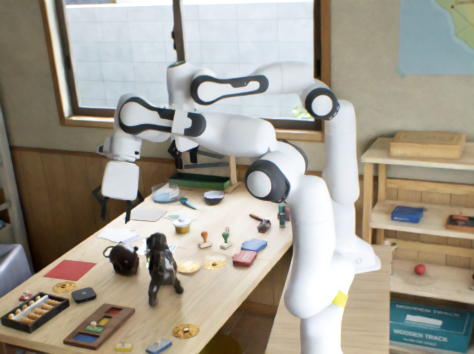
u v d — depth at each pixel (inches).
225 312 93.15
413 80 115.61
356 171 98.32
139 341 88.25
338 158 97.47
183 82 93.06
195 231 117.98
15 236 167.37
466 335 119.58
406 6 111.35
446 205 121.67
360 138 123.78
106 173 78.14
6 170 160.36
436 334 121.74
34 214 167.72
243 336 142.29
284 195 69.06
